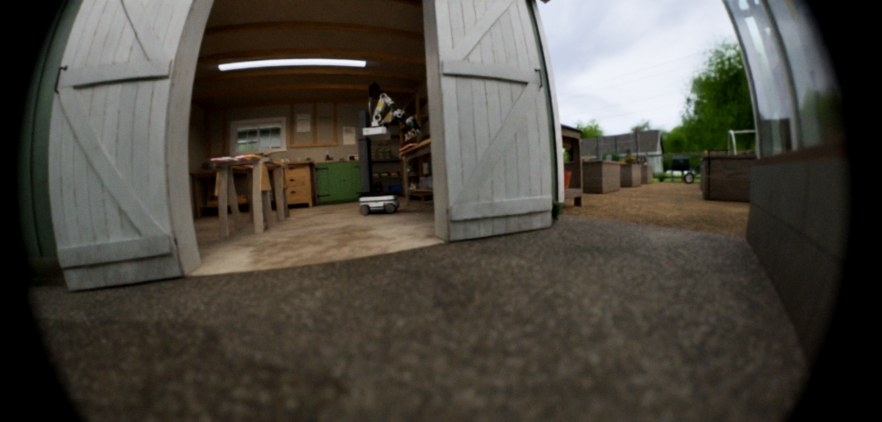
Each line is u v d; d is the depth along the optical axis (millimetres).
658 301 378
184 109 632
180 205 638
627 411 162
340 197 4116
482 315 508
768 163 258
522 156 1219
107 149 308
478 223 1199
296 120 3973
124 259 367
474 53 1115
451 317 512
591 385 235
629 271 578
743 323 160
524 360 335
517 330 430
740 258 360
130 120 378
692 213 1114
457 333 446
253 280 681
